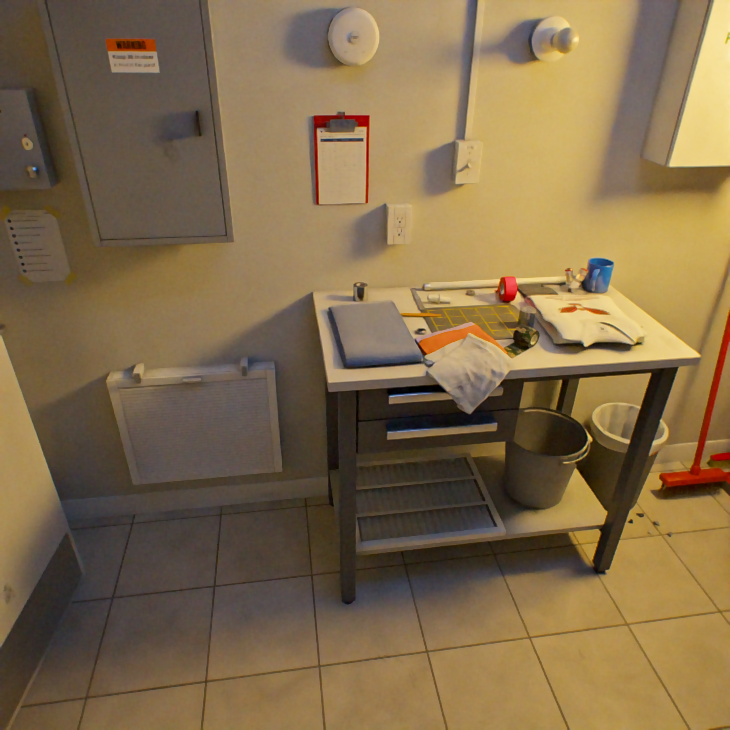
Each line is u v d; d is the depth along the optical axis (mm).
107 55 1353
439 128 1666
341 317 1656
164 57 1372
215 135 1476
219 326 1882
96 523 2180
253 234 1744
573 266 1963
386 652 1751
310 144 1636
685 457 2524
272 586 1949
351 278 1865
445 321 1680
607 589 1956
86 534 2133
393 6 1493
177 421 1978
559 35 1461
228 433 2032
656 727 1574
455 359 1455
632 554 2086
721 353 2102
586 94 1679
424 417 1534
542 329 1650
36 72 1451
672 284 2061
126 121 1429
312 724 1570
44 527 1703
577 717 1594
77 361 1870
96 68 1363
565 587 1960
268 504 2276
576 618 1859
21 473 1584
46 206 1614
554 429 2079
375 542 1836
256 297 1849
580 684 1674
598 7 1566
